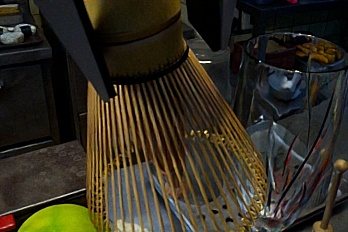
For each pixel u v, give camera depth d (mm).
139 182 501
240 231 128
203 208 453
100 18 94
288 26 1720
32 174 402
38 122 1450
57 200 374
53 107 1481
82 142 1582
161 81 106
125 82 104
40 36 1338
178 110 109
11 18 1481
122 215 122
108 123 112
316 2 1361
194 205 457
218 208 122
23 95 1378
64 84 1575
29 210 364
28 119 1428
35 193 379
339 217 455
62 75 1574
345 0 1416
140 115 118
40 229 318
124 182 500
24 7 1692
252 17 1544
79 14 75
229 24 94
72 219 315
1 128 1399
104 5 92
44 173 404
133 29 95
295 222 423
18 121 1415
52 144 1518
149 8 95
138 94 105
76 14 72
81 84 1467
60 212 322
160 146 111
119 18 94
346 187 470
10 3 1637
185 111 110
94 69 85
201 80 116
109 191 485
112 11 93
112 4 92
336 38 1760
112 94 95
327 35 1850
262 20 1295
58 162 420
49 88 1440
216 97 122
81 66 82
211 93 120
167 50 104
